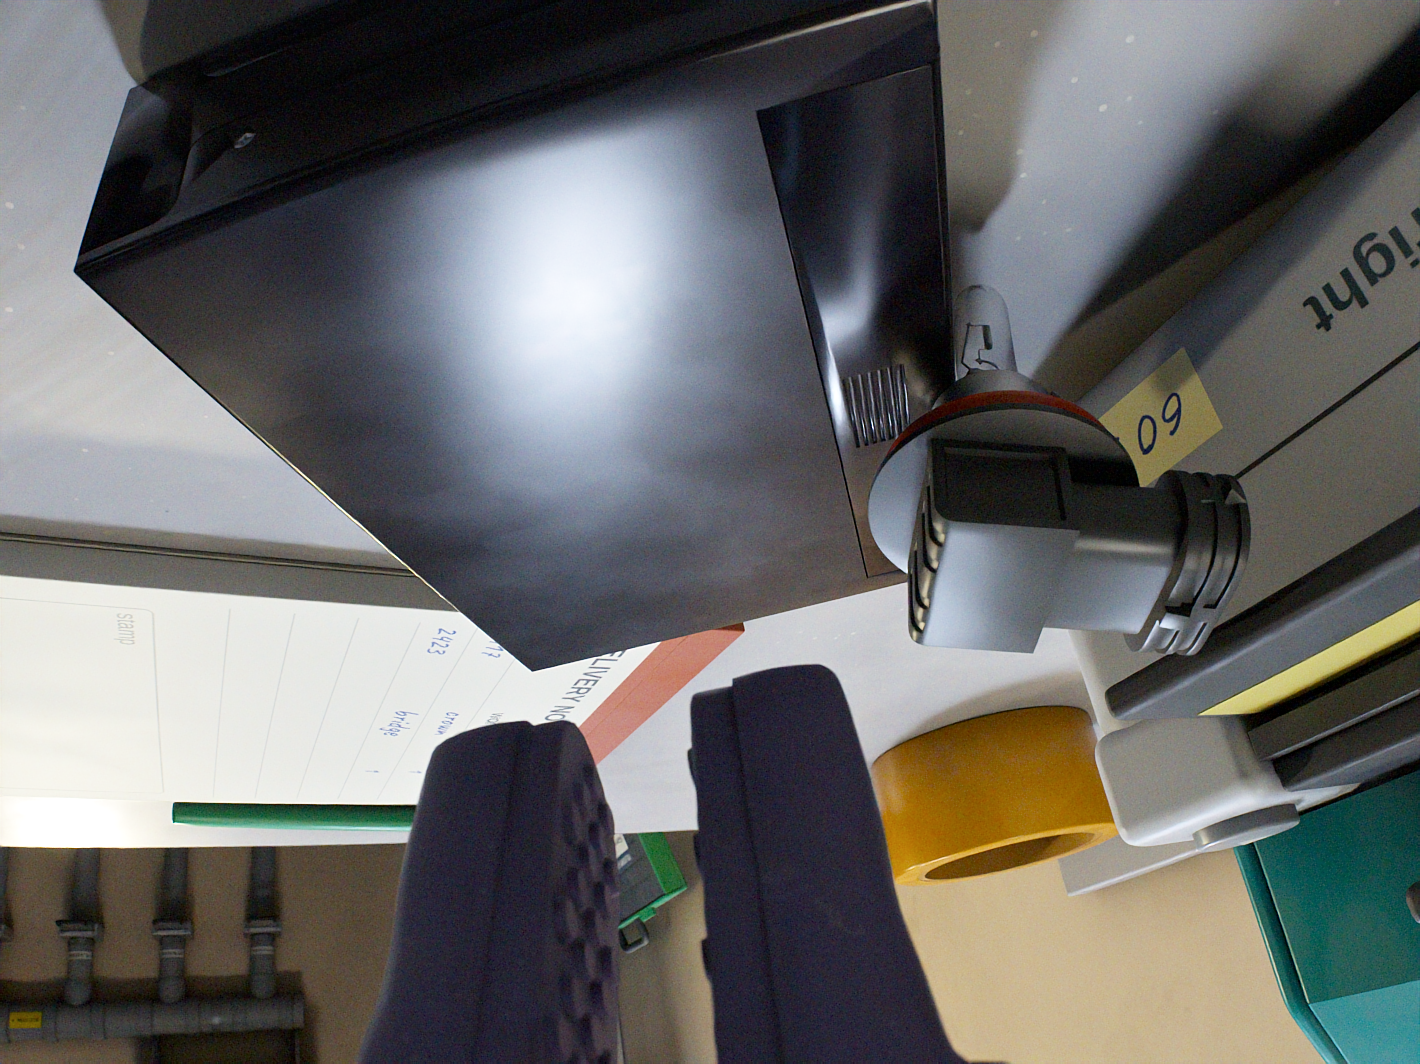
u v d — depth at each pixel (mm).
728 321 107
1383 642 116
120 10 92
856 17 76
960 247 146
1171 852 464
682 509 140
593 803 75
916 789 373
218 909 2047
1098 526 101
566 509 135
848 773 61
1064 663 331
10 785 257
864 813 59
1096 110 126
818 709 67
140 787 272
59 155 105
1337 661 119
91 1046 1804
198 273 87
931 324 113
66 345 131
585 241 93
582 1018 57
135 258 84
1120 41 116
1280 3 113
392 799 316
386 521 130
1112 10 112
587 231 92
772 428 126
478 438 118
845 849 56
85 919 1852
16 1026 1691
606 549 147
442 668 229
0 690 203
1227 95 126
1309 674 122
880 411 127
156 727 235
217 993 1960
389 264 91
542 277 96
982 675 327
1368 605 102
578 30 82
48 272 119
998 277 153
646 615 169
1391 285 119
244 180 84
